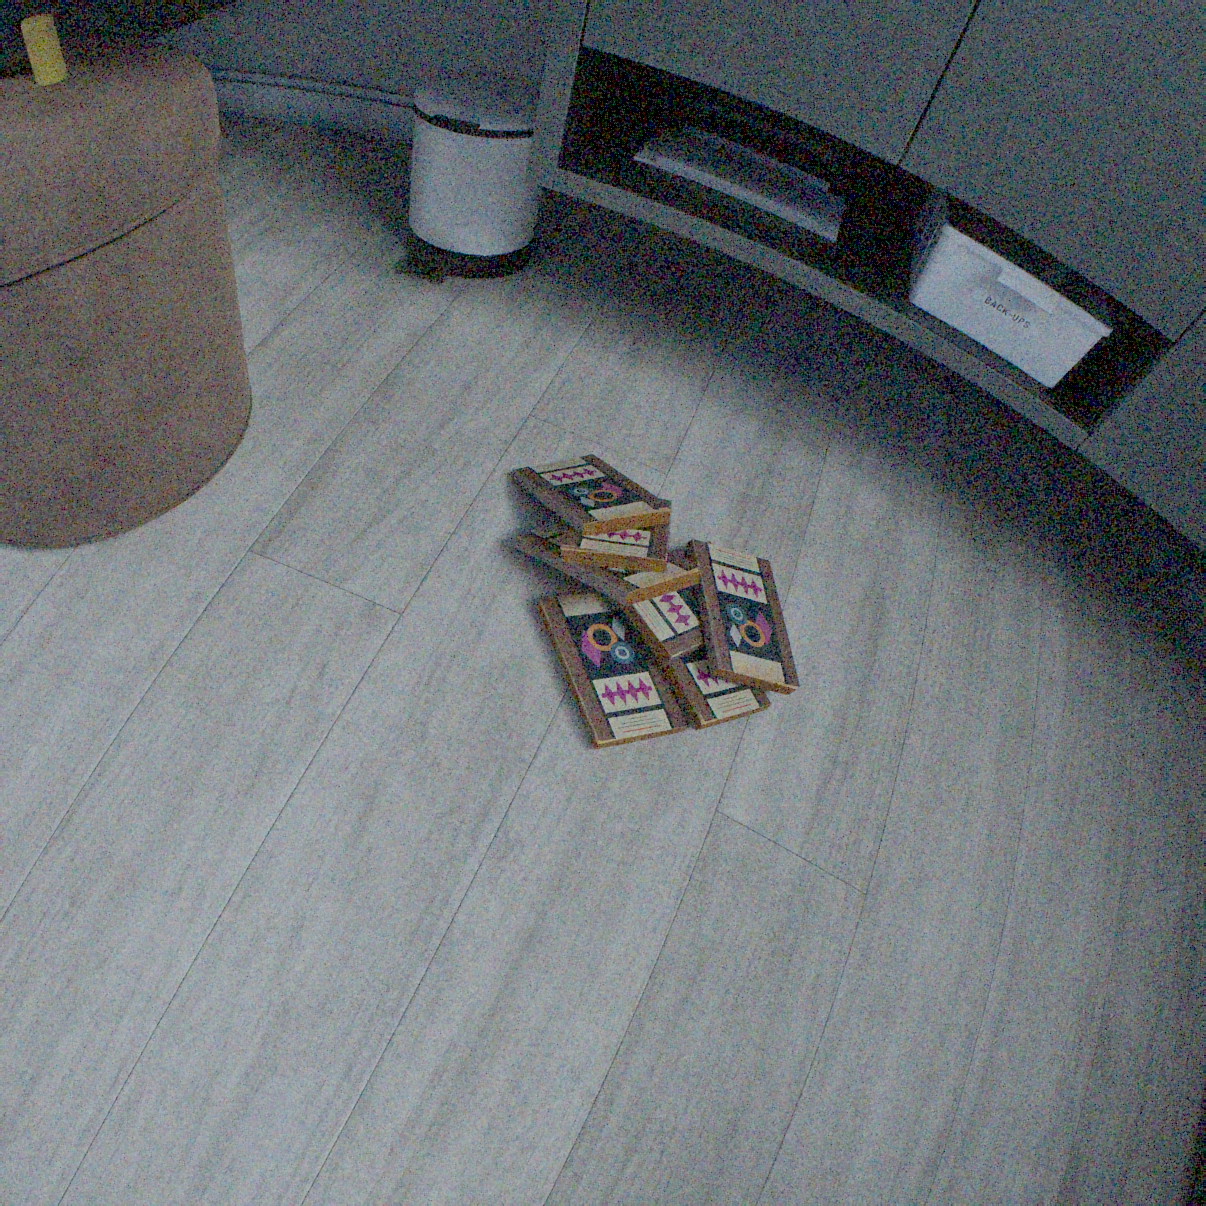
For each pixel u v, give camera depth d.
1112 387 0.535
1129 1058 0.674
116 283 0.542
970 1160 0.652
